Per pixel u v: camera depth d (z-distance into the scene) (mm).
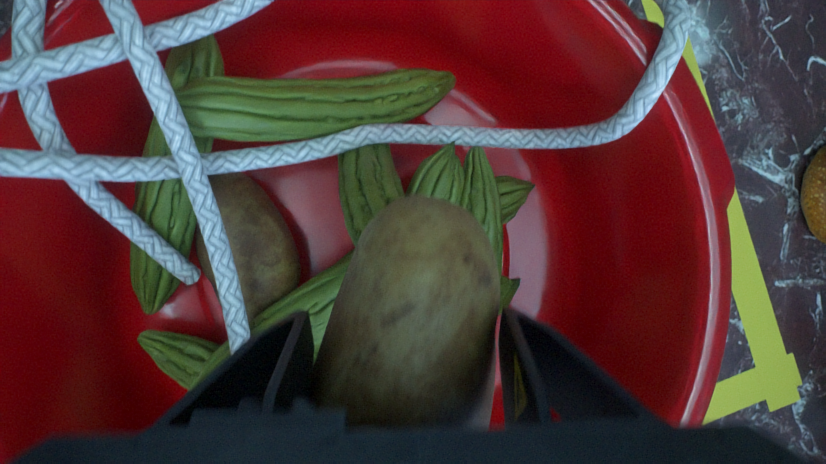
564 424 118
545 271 428
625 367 345
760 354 449
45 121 264
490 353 151
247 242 357
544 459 78
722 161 295
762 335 448
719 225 293
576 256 415
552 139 344
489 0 322
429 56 406
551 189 420
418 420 135
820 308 452
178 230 343
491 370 155
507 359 143
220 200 360
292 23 373
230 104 299
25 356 300
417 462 78
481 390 148
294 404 89
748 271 445
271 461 78
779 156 444
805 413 455
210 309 406
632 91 302
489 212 357
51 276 325
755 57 439
